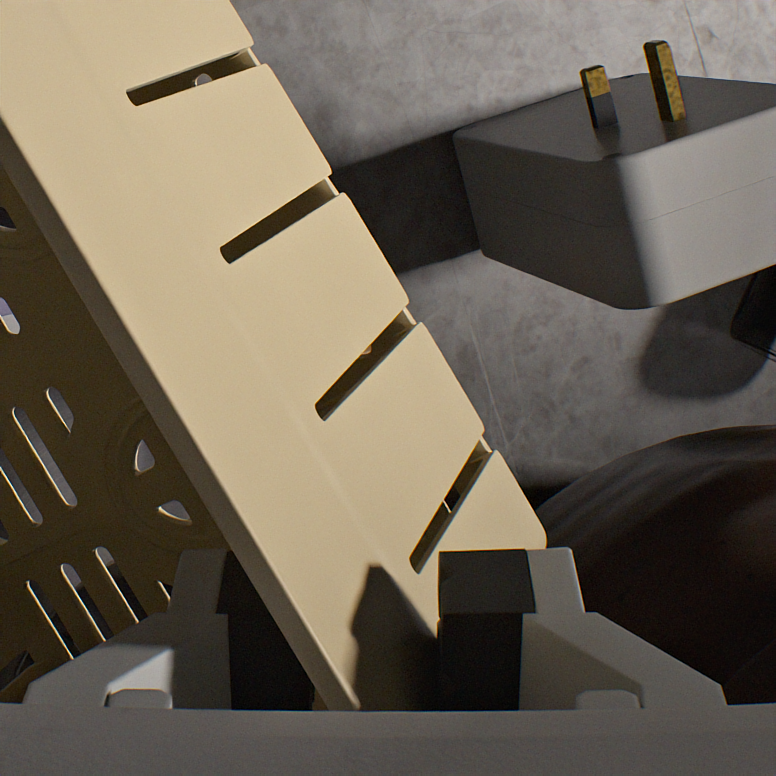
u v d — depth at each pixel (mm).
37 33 181
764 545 389
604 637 156
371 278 227
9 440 266
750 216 433
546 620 161
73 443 261
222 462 164
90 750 130
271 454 175
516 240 505
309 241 216
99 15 199
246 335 186
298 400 189
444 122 547
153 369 159
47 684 154
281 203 215
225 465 164
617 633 156
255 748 129
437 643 180
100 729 133
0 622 272
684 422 571
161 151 194
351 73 541
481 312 556
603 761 122
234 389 176
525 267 504
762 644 367
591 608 407
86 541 264
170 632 164
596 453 567
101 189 174
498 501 223
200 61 217
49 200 160
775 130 431
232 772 126
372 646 170
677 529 410
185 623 166
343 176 544
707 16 557
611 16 552
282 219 239
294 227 214
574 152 452
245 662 170
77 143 175
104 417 258
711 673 370
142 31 207
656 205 428
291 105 236
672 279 431
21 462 266
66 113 177
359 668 165
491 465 228
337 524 179
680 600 389
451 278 553
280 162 222
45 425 263
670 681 145
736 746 122
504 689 166
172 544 257
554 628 159
